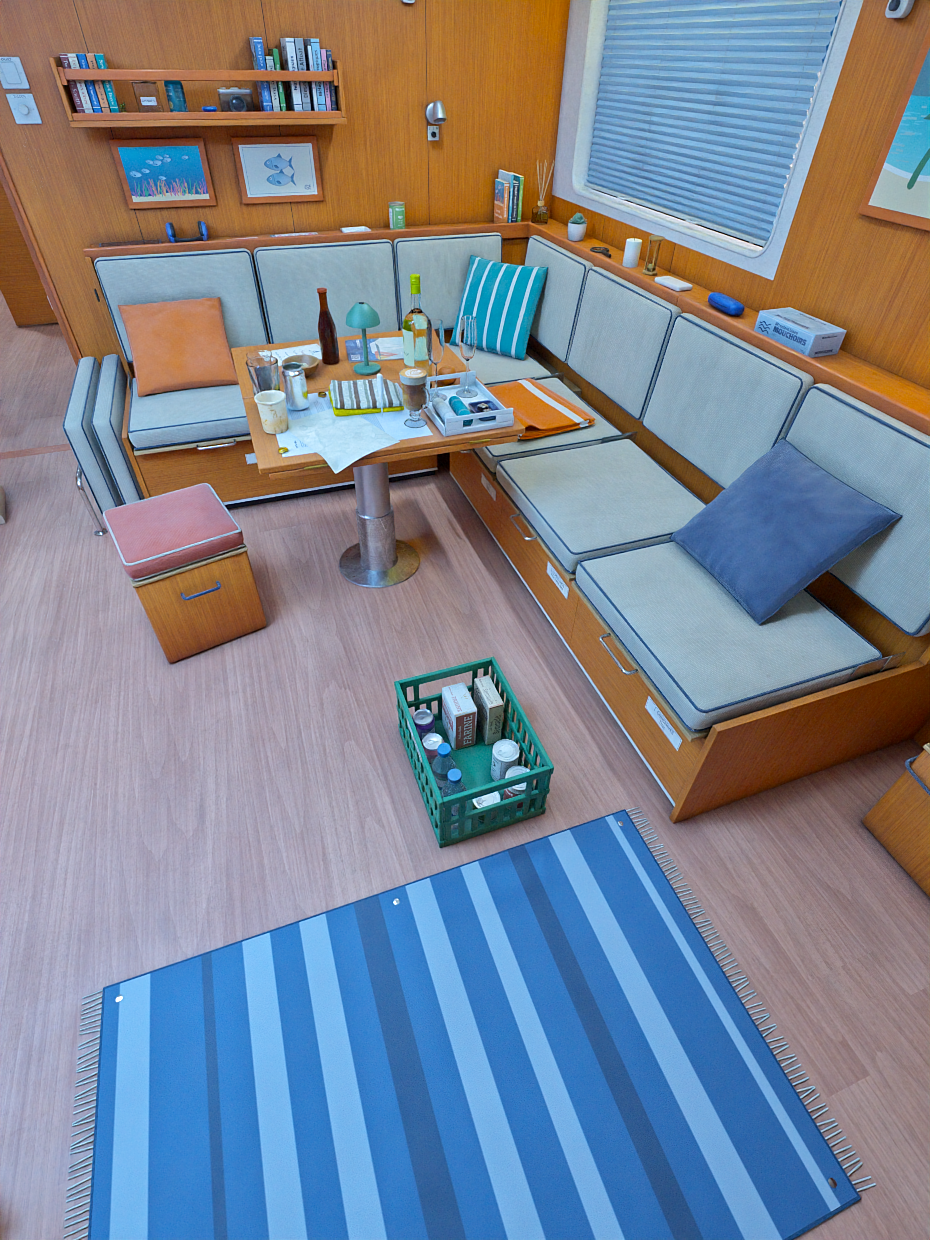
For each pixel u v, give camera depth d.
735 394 1.855
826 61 1.660
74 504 2.735
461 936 1.424
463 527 2.647
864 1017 1.321
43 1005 1.315
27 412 3.403
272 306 2.732
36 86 2.261
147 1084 1.213
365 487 2.163
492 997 1.333
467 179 2.920
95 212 2.543
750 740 1.461
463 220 3.027
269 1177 1.116
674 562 1.750
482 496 2.527
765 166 1.966
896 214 1.564
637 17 2.343
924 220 1.507
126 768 1.746
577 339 2.607
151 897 1.484
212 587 1.952
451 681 2.004
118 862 1.546
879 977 1.378
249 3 2.307
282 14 2.356
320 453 1.627
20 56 2.201
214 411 2.420
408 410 1.830
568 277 2.602
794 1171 1.132
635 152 2.514
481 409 1.799
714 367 1.922
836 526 1.483
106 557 2.458
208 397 2.507
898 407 1.464
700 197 2.246
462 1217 1.082
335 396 1.804
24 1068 1.234
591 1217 1.084
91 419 2.348
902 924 1.463
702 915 1.472
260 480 2.647
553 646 2.128
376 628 2.181
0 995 1.328
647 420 2.255
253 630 2.144
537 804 1.616
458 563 2.462
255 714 1.894
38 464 2.988
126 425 2.420
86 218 2.546
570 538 1.828
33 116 2.301
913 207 1.523
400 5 2.451
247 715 1.890
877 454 1.483
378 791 1.704
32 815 1.637
